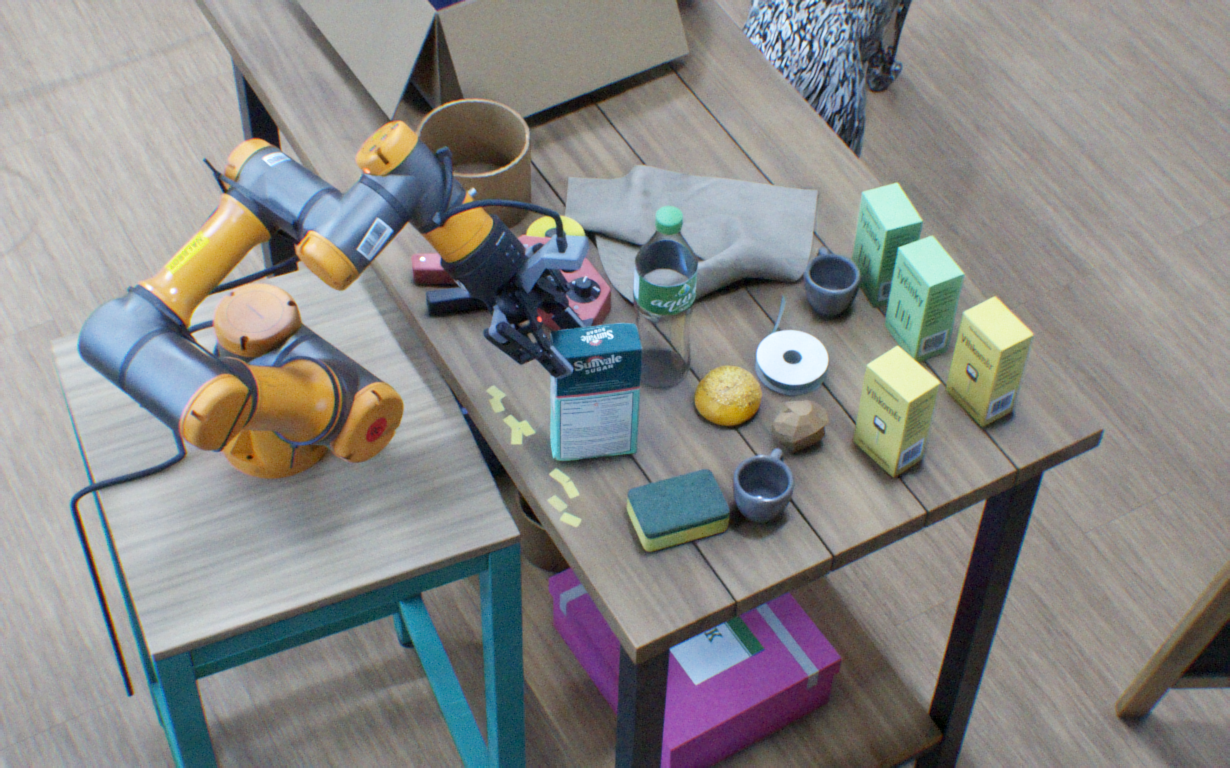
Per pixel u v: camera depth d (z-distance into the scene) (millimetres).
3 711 3023
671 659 2692
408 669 3085
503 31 2471
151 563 2184
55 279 3581
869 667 2825
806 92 3239
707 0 2715
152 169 3763
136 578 2171
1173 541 3272
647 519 2124
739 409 2230
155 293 1940
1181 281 3641
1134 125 3901
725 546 2144
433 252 2407
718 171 2506
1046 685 3093
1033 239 3699
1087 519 3296
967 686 2689
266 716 3027
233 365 1937
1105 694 3085
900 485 2200
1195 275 3651
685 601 2097
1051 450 2236
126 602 2744
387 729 3018
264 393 1968
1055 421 2263
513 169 2367
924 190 3774
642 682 2207
